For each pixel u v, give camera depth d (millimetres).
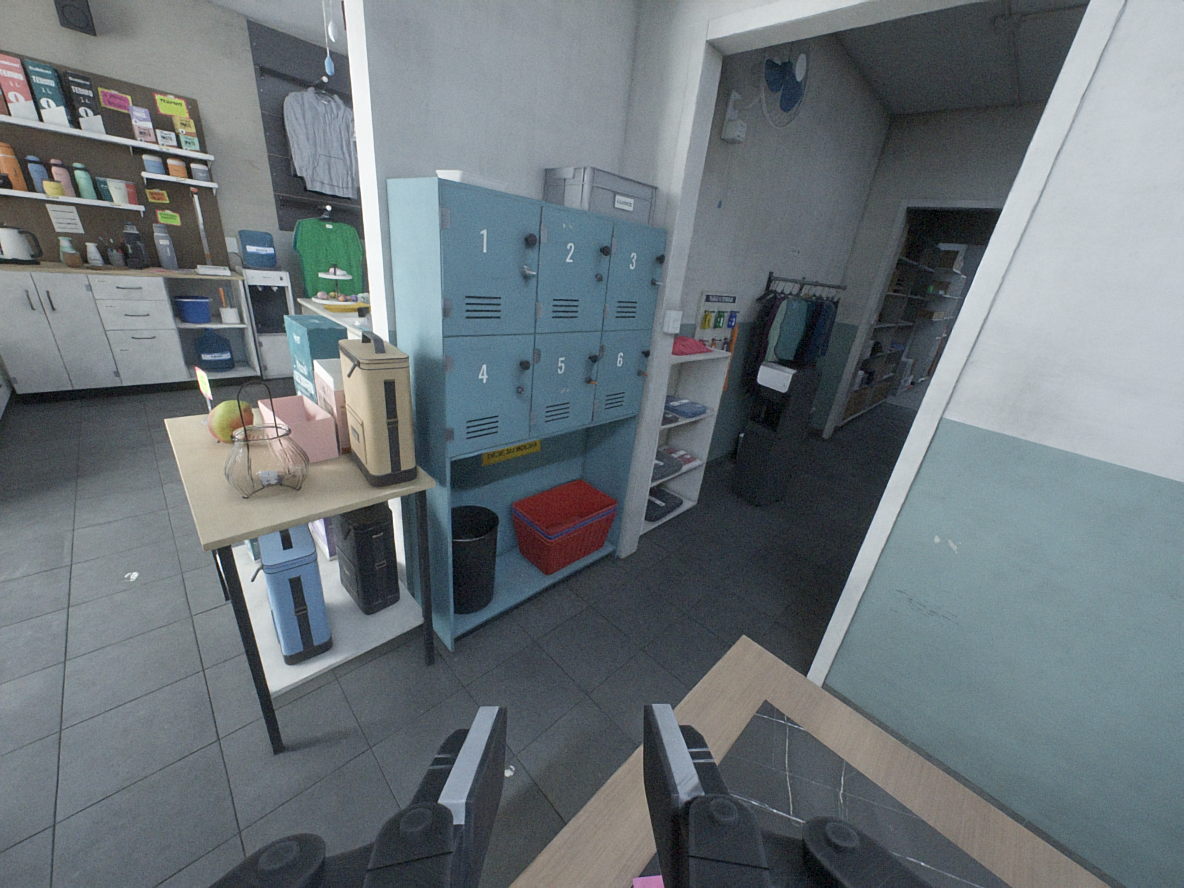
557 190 1476
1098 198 938
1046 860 428
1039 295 1028
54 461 2406
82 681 1355
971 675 1281
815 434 4477
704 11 1418
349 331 3034
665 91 1567
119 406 3121
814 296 3382
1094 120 920
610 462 2106
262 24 3394
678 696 1560
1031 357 1058
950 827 445
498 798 108
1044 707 1179
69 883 959
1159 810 1065
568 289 1403
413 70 1162
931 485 1253
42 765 1147
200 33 3194
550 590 1967
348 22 1114
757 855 70
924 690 1378
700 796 84
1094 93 913
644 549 2334
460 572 1593
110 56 2956
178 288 3565
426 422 1343
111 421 2904
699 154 1593
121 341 3147
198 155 3234
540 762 1303
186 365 3454
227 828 1077
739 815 78
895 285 4438
